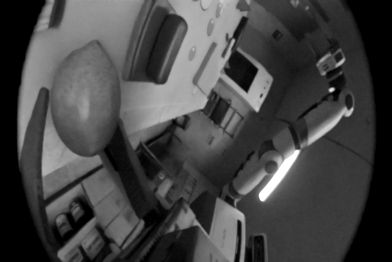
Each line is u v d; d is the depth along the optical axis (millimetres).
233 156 2619
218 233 251
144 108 149
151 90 143
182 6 93
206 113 2576
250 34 1878
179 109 320
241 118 2384
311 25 505
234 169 2675
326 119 98
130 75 78
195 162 2982
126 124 122
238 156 2577
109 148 436
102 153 354
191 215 64
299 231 429
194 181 2566
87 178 555
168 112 251
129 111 117
